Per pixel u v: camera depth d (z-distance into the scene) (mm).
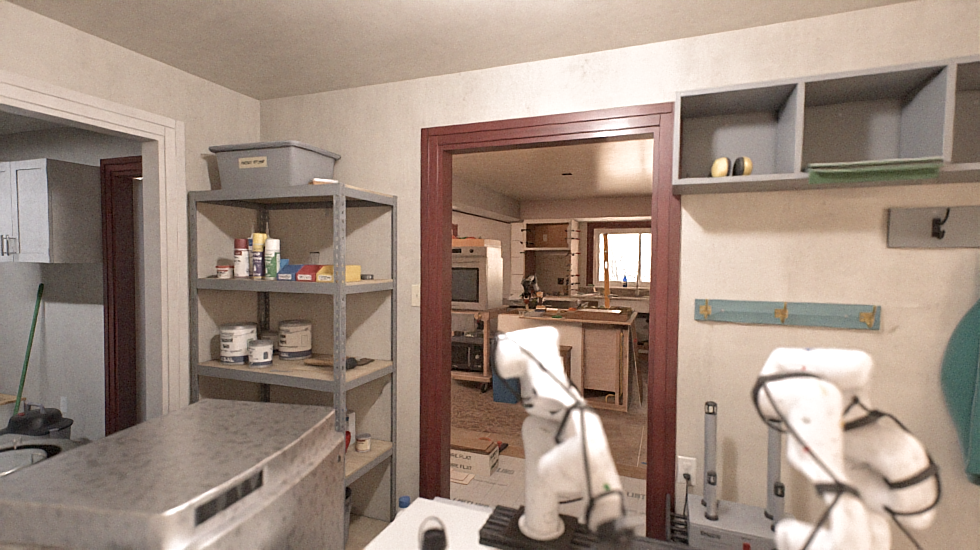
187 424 1504
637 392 5337
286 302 2756
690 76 1945
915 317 1708
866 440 979
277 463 1285
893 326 1731
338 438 1631
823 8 1727
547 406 975
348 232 2584
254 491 1208
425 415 2422
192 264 2369
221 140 2554
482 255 5155
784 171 1700
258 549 1179
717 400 1945
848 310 1761
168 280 2293
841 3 1695
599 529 846
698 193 1920
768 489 1743
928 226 1672
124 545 994
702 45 1926
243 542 1132
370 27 1877
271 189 2175
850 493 794
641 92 2014
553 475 871
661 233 1992
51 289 3552
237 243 2327
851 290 1772
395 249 2470
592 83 2087
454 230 8595
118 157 3212
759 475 1900
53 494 1071
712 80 1916
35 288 3621
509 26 1856
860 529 775
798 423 890
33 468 1201
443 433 2442
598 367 4841
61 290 3510
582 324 4887
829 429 863
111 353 3315
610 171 4876
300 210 2698
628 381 4747
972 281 1651
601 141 2162
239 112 2656
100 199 3286
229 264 2613
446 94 2344
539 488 1284
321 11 1763
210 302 2512
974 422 1562
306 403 2725
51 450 1805
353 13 1773
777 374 960
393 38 1968
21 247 3149
